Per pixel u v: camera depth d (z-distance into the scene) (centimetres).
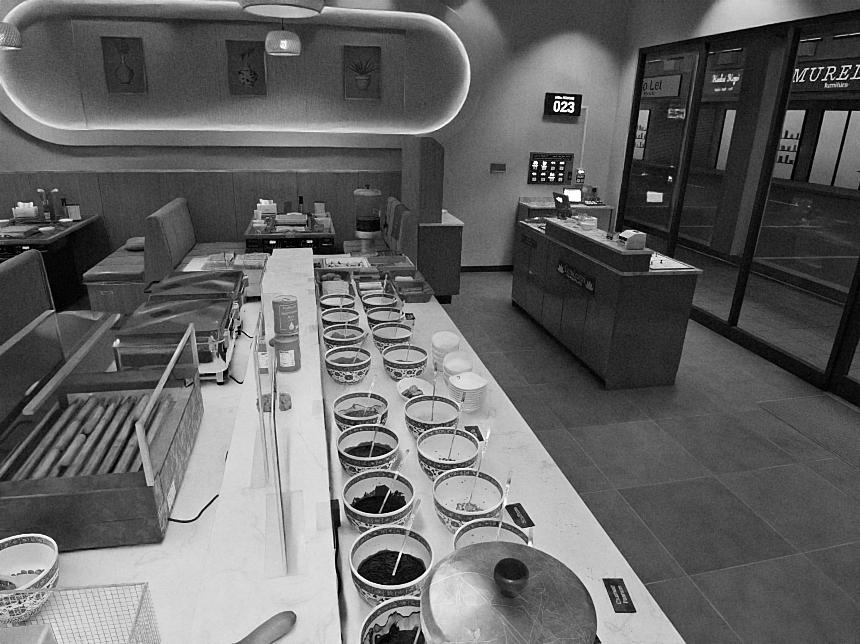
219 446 159.7
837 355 380.9
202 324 193.5
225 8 519.5
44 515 112.4
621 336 370.1
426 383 193.4
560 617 51.1
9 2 474.4
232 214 588.7
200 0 509.8
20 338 134.0
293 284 247.5
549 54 602.2
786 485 283.9
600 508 264.1
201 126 553.3
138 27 510.3
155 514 118.0
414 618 99.9
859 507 267.0
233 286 237.6
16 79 501.1
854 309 366.9
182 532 125.8
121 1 498.4
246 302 261.7
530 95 613.8
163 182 562.4
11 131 516.8
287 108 565.0
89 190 549.4
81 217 540.8
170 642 98.6
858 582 220.3
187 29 520.1
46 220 522.3
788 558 233.7
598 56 614.2
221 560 92.4
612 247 357.5
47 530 113.7
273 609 83.4
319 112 573.1
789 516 260.3
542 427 334.4
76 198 549.2
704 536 246.7
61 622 100.9
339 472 150.2
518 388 382.8
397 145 595.7
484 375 211.2
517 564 53.0
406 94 583.8
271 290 238.0
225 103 550.7
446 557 58.9
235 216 590.1
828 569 227.5
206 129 555.3
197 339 186.7
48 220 522.4
